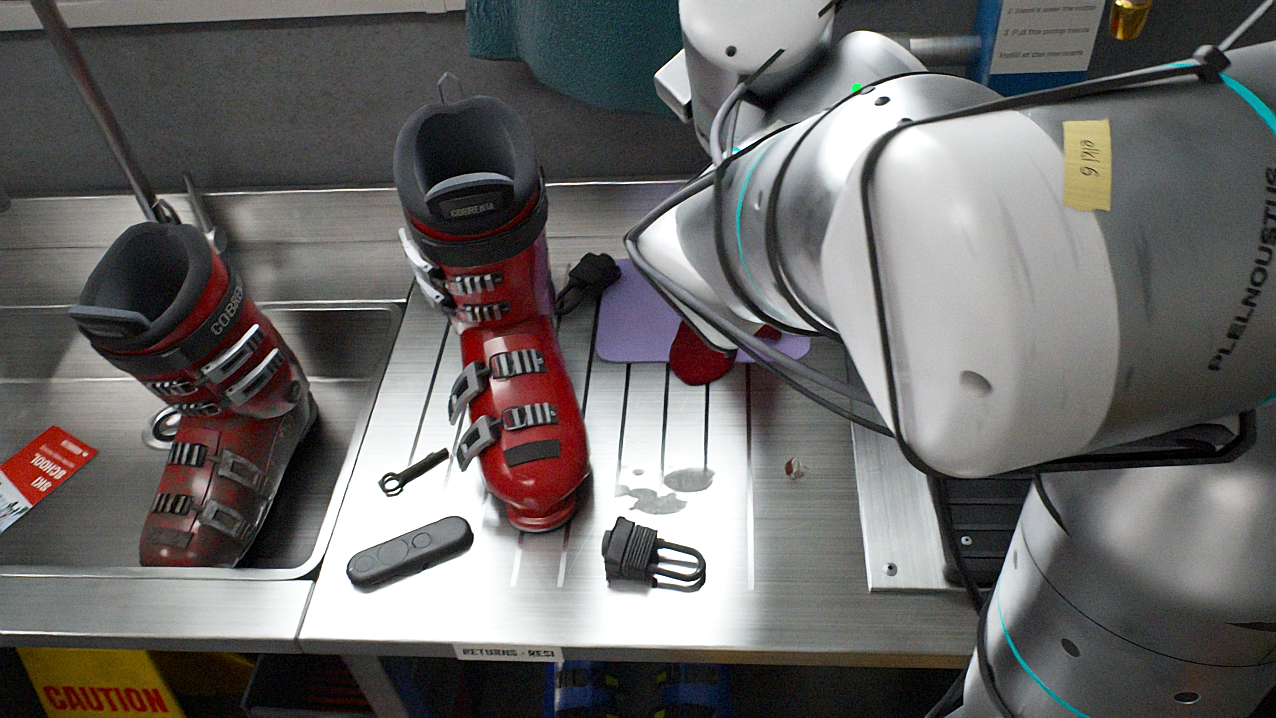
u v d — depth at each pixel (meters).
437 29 1.147
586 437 1.004
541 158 1.266
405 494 1.036
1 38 1.193
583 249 1.292
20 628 0.961
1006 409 0.237
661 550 0.964
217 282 1.016
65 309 1.294
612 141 1.240
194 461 1.090
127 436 1.294
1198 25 1.084
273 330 1.150
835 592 0.917
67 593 0.984
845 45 0.639
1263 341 0.242
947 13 1.093
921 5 1.089
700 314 0.586
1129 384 0.239
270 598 0.961
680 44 1.043
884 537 0.947
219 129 1.266
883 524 0.957
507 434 0.961
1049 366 0.232
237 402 1.076
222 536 1.087
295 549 1.148
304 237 1.343
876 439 1.029
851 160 0.342
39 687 1.405
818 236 0.353
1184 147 0.238
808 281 0.383
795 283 0.402
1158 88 0.253
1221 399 0.254
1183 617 0.319
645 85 1.077
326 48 1.174
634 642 0.898
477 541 0.988
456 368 1.159
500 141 0.921
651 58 1.054
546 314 1.031
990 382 0.235
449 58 1.173
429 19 1.139
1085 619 0.350
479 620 0.926
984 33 0.959
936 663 0.880
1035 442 0.247
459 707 1.533
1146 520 0.318
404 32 1.152
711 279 0.557
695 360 1.122
